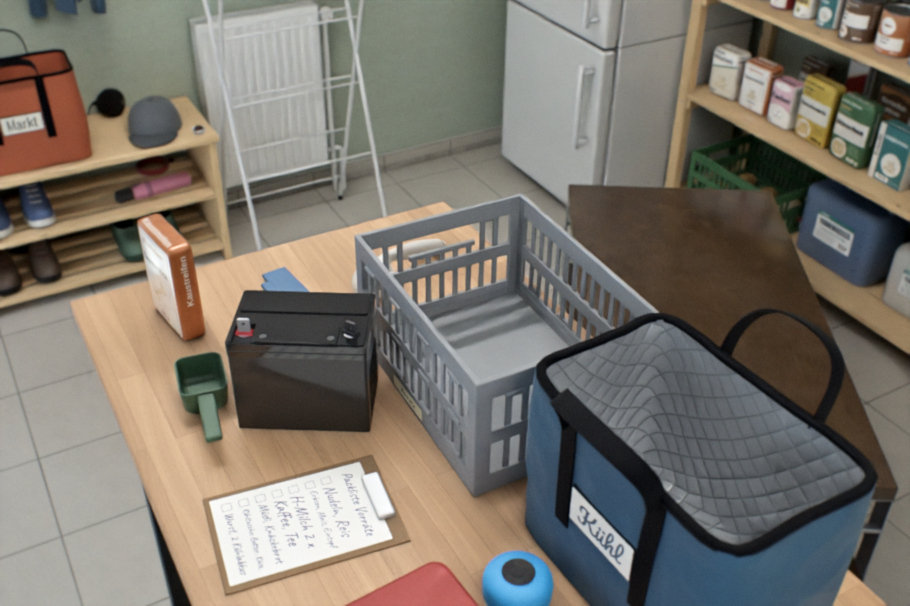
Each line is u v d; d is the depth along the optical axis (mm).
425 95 3851
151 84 3283
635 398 1315
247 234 3523
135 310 1685
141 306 1695
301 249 1851
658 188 2927
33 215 3007
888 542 2395
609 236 2700
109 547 2351
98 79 3188
